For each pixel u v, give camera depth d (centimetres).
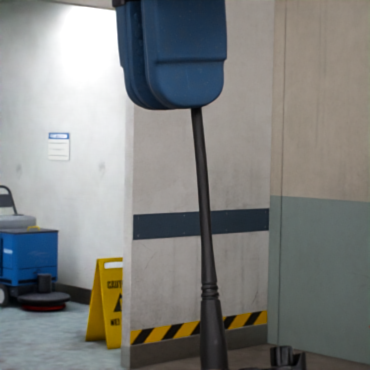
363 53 642.7
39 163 898.4
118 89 817.6
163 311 635.9
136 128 613.1
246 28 677.0
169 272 637.9
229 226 673.8
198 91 46.4
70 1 574.0
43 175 894.3
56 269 847.0
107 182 829.7
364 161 643.6
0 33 939.8
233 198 675.9
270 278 703.2
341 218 657.6
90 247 847.5
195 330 656.5
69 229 868.1
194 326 655.7
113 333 677.1
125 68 47.5
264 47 690.4
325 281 668.0
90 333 699.0
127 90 47.7
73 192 863.2
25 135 913.3
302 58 679.0
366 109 641.8
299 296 684.4
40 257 834.8
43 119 892.9
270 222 702.3
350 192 652.0
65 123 869.7
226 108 667.1
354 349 651.8
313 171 673.8
